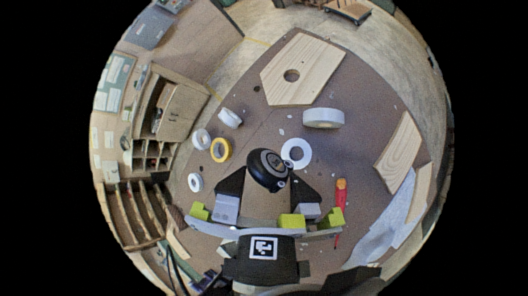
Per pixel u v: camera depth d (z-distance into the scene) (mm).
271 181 150
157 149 1284
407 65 619
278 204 268
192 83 1220
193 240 375
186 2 308
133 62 376
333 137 241
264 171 151
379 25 689
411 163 150
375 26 736
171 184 1740
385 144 199
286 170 179
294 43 253
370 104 214
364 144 218
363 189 212
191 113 1292
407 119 159
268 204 275
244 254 68
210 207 330
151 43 412
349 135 230
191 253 399
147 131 937
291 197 147
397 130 176
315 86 237
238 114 308
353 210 214
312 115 189
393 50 694
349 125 231
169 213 344
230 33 1184
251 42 1332
